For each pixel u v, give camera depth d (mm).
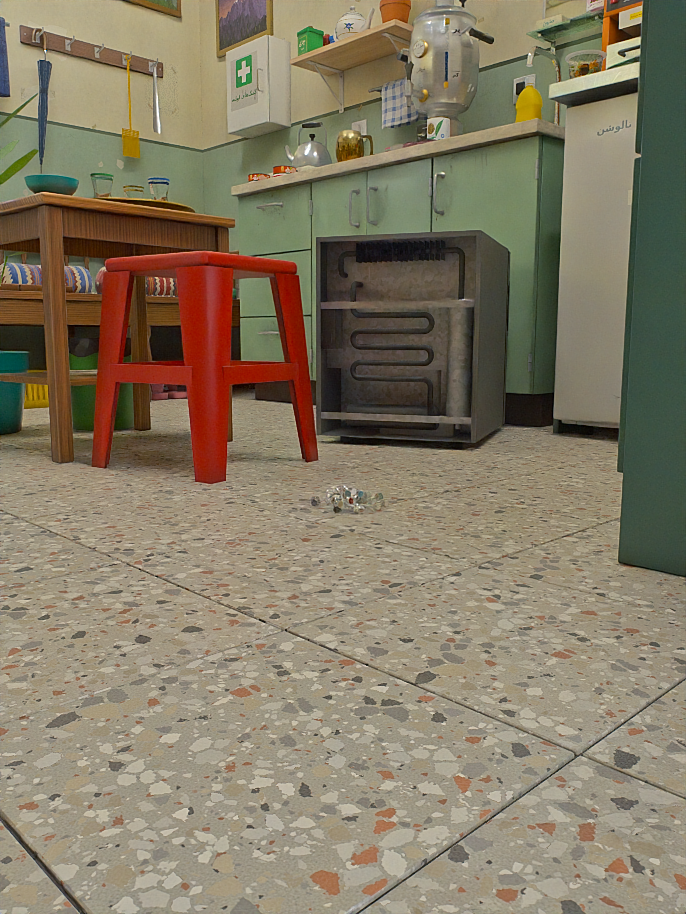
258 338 3119
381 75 3126
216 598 810
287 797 461
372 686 607
